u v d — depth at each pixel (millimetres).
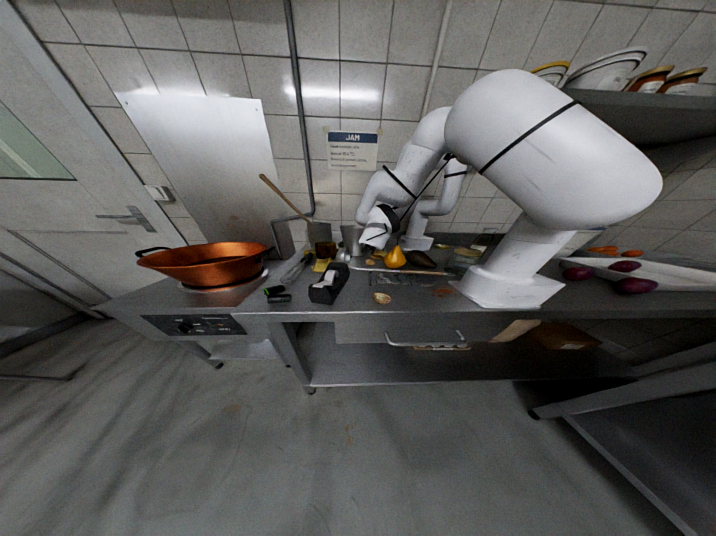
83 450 568
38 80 475
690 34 459
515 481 522
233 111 529
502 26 440
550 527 447
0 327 904
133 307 462
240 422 650
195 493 488
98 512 455
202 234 810
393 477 524
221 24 424
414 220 672
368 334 363
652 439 511
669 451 486
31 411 670
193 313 500
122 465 537
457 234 836
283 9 413
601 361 778
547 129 147
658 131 521
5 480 503
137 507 463
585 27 446
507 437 623
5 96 494
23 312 968
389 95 518
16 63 454
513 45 462
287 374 840
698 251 639
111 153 581
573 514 467
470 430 641
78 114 515
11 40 430
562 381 834
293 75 486
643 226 757
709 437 519
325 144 594
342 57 466
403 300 329
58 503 467
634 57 375
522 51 469
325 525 443
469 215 790
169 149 587
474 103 167
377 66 478
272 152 604
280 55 460
